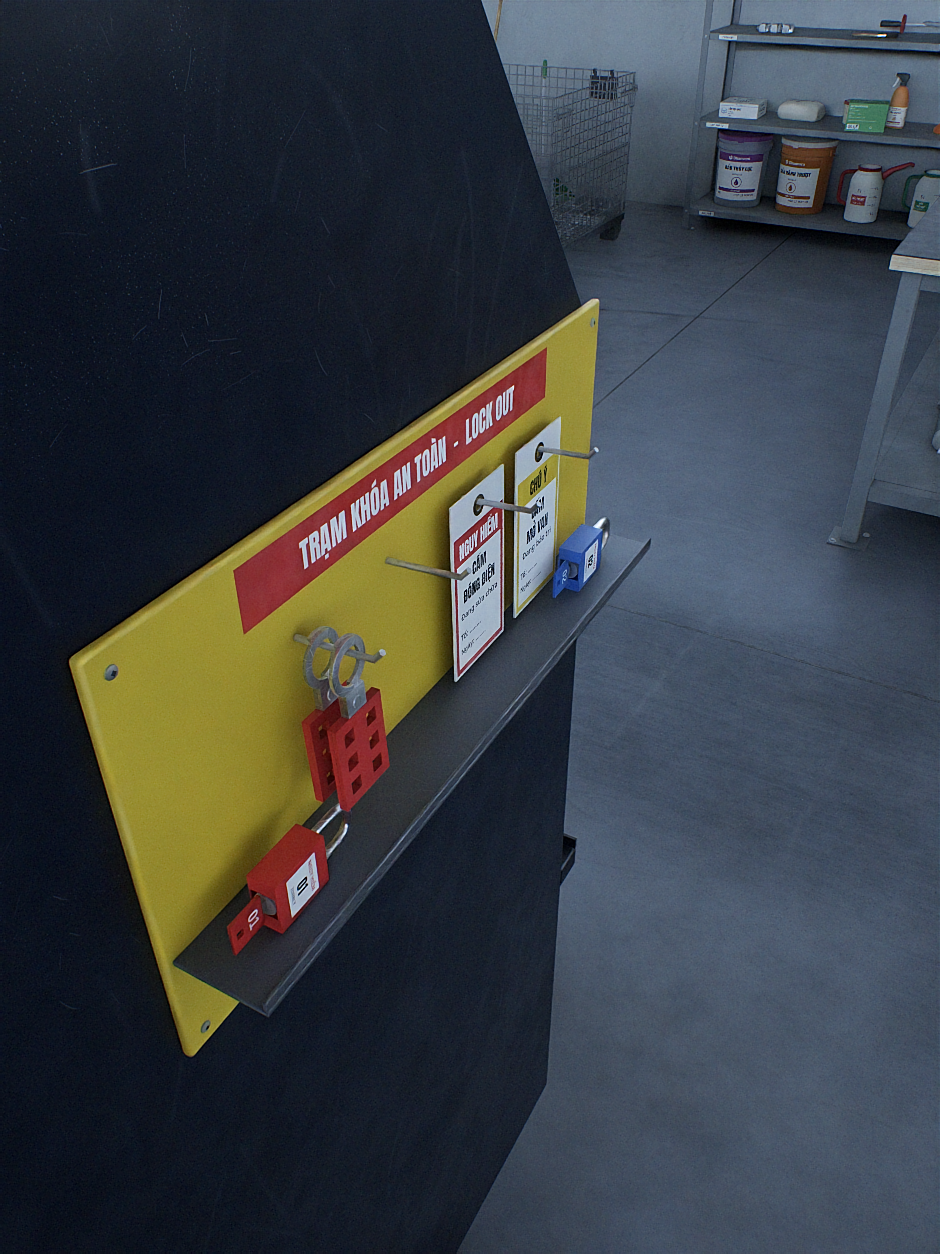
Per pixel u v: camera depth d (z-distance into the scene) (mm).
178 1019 593
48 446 405
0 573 402
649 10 5964
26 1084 502
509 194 671
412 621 704
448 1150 1182
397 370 613
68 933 497
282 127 469
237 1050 678
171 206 425
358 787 612
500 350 723
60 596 432
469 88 594
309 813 654
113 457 436
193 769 534
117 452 437
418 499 663
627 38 6100
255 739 576
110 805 498
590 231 5451
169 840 533
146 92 398
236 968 562
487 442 727
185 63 410
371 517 617
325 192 508
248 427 508
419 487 659
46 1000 497
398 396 622
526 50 6425
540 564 844
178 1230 677
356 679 584
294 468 550
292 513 548
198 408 473
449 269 632
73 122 373
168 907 549
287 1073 754
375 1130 951
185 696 511
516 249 701
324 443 568
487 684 764
